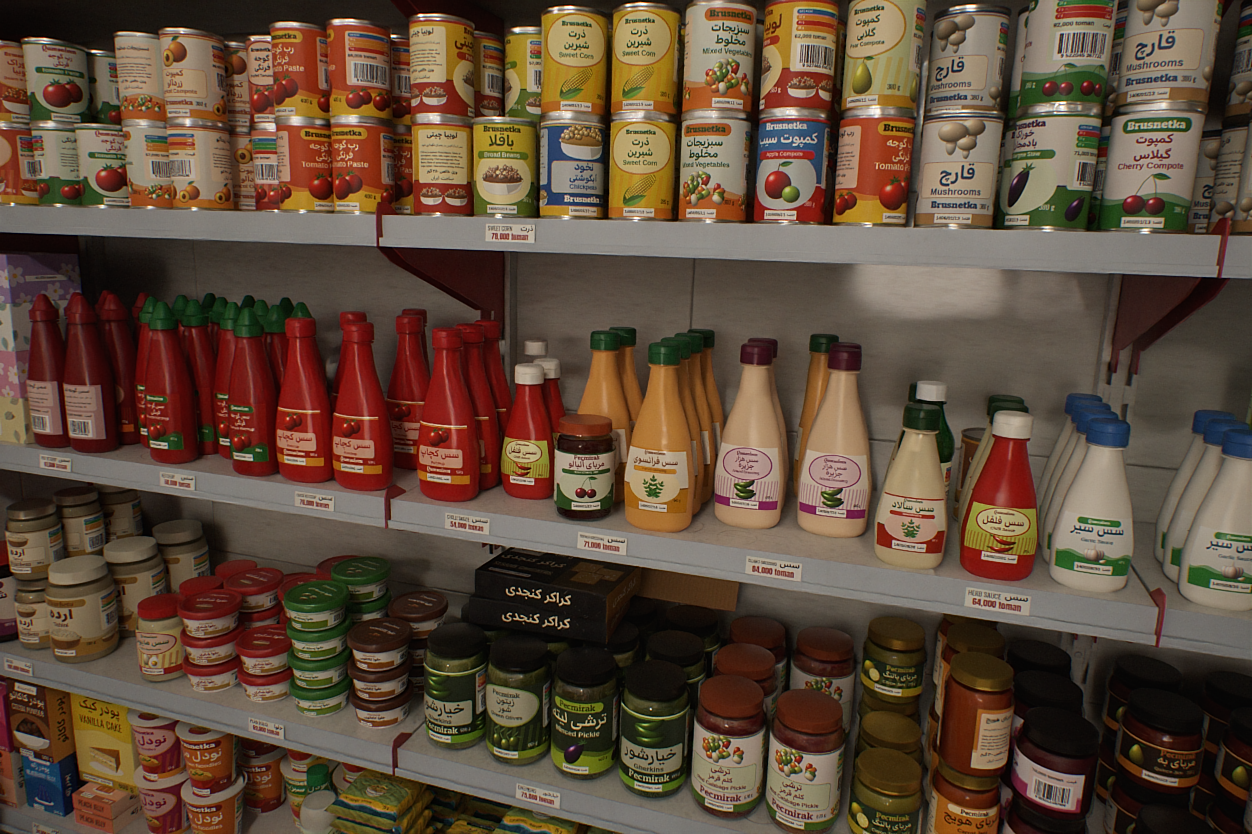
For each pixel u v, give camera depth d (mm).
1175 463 1069
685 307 1231
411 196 1097
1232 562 796
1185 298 854
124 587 1395
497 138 946
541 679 1095
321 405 1105
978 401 1128
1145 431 1073
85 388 1210
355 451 1079
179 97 1066
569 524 992
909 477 872
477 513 1028
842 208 857
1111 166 784
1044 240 782
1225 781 929
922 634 1105
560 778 1085
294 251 1425
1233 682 1005
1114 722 1035
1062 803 882
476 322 1134
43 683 1327
